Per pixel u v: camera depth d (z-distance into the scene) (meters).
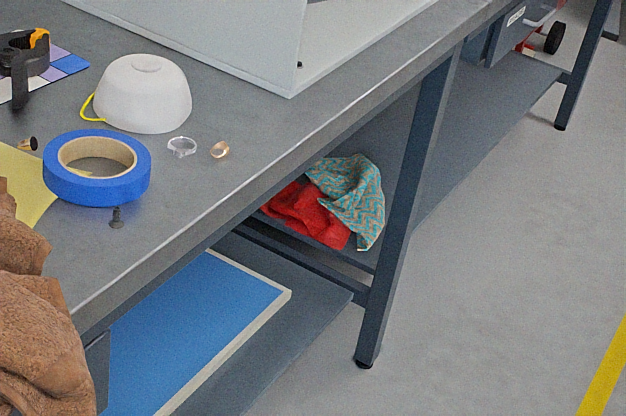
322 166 2.360
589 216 2.784
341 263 2.415
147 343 1.743
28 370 0.747
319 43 1.330
